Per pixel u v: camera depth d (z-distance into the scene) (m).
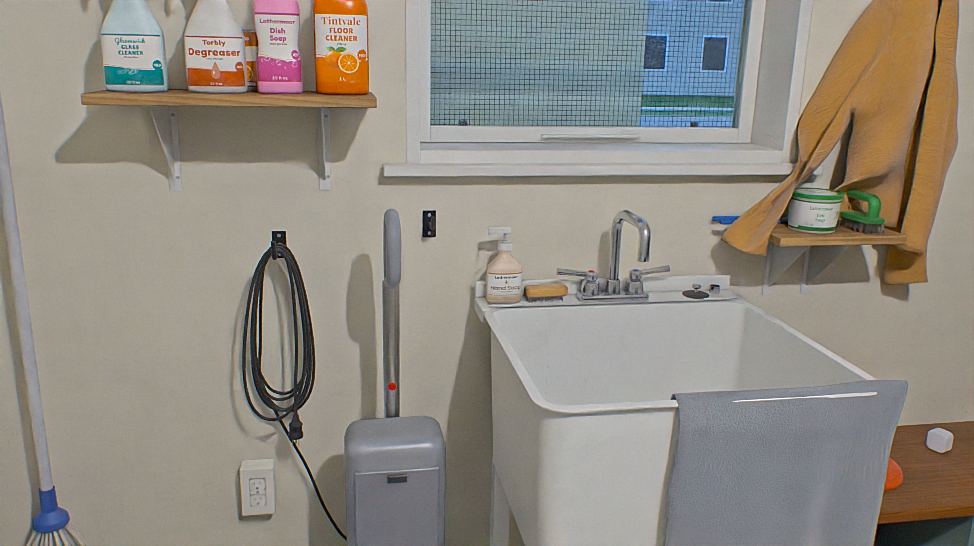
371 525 1.566
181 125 1.600
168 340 1.710
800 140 1.794
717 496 1.281
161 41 1.424
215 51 1.428
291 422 1.692
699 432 1.241
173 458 1.782
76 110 1.559
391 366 1.619
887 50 1.707
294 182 1.668
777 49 1.853
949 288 2.019
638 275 1.756
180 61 1.569
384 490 1.549
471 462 1.915
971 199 1.962
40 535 1.669
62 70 1.537
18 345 1.659
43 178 1.582
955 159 1.925
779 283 1.931
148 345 1.706
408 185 1.712
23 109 1.543
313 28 1.595
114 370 1.707
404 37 1.630
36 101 1.543
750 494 1.291
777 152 1.839
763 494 1.296
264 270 1.656
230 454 1.803
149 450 1.768
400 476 1.541
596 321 1.728
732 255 1.889
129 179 1.610
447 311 1.803
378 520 1.565
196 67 1.430
